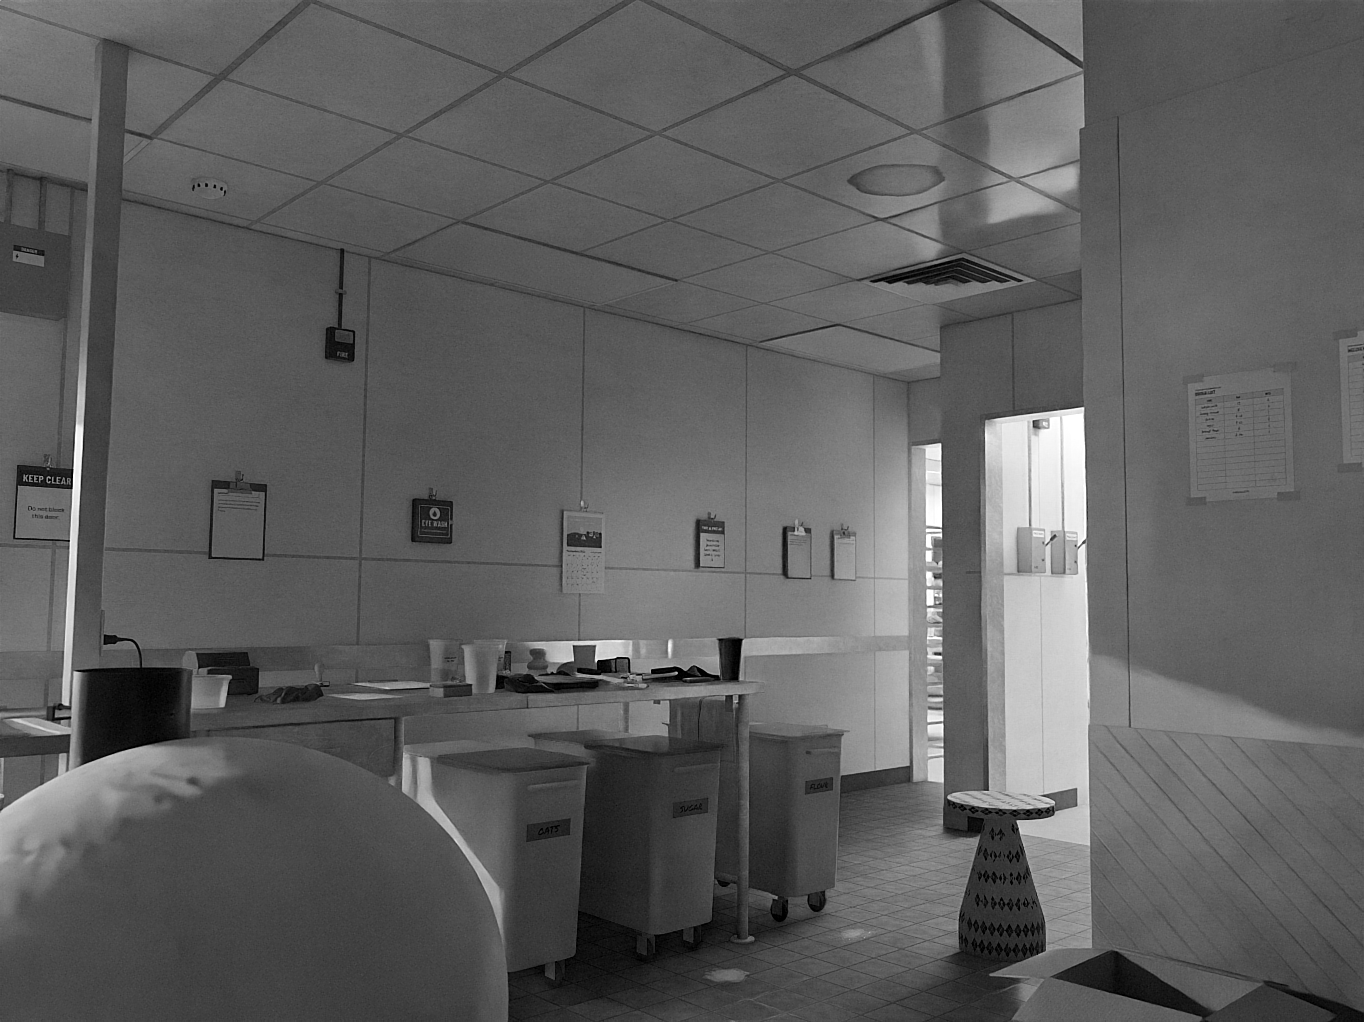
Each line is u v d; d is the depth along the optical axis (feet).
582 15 9.852
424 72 10.941
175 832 5.502
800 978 11.766
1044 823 20.380
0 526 13.361
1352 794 7.446
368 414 16.642
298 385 15.936
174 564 14.678
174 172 13.565
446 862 6.317
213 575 15.009
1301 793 7.671
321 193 14.215
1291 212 7.947
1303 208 7.891
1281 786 7.766
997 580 19.846
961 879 16.120
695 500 21.050
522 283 18.024
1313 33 7.941
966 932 12.679
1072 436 22.786
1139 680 8.545
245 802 5.775
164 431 14.676
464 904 6.196
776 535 22.509
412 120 12.034
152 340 14.630
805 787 13.813
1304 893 7.621
